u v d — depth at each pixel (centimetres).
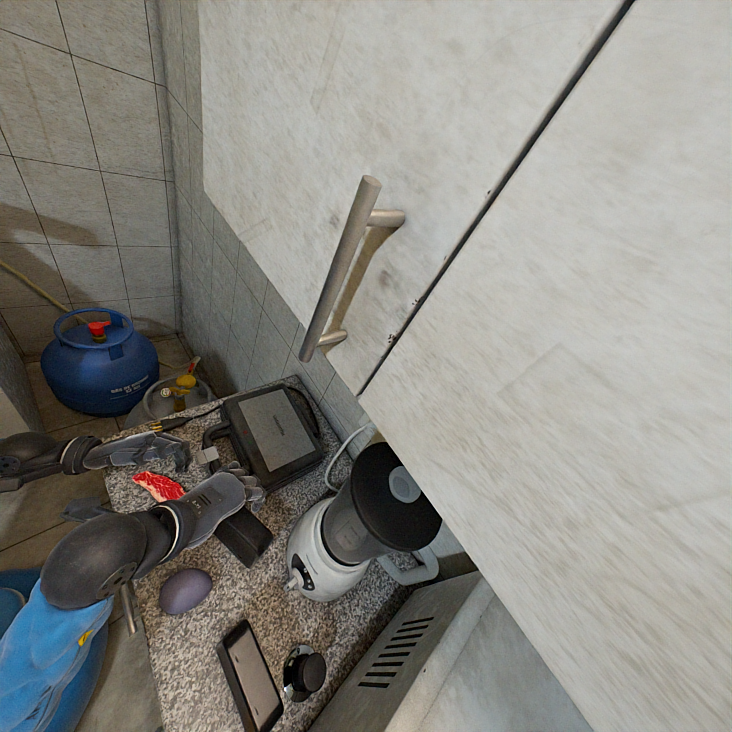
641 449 15.0
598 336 15.0
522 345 17.4
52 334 159.3
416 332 22.4
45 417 147.4
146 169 130.8
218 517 43.9
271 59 26.7
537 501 19.2
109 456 58.0
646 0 12.3
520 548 20.9
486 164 16.6
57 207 125.7
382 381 26.4
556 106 14.8
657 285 13.3
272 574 66.5
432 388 22.6
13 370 122.1
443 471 23.9
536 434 18.1
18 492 129.7
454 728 42.1
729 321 12.4
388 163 20.8
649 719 18.4
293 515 74.6
